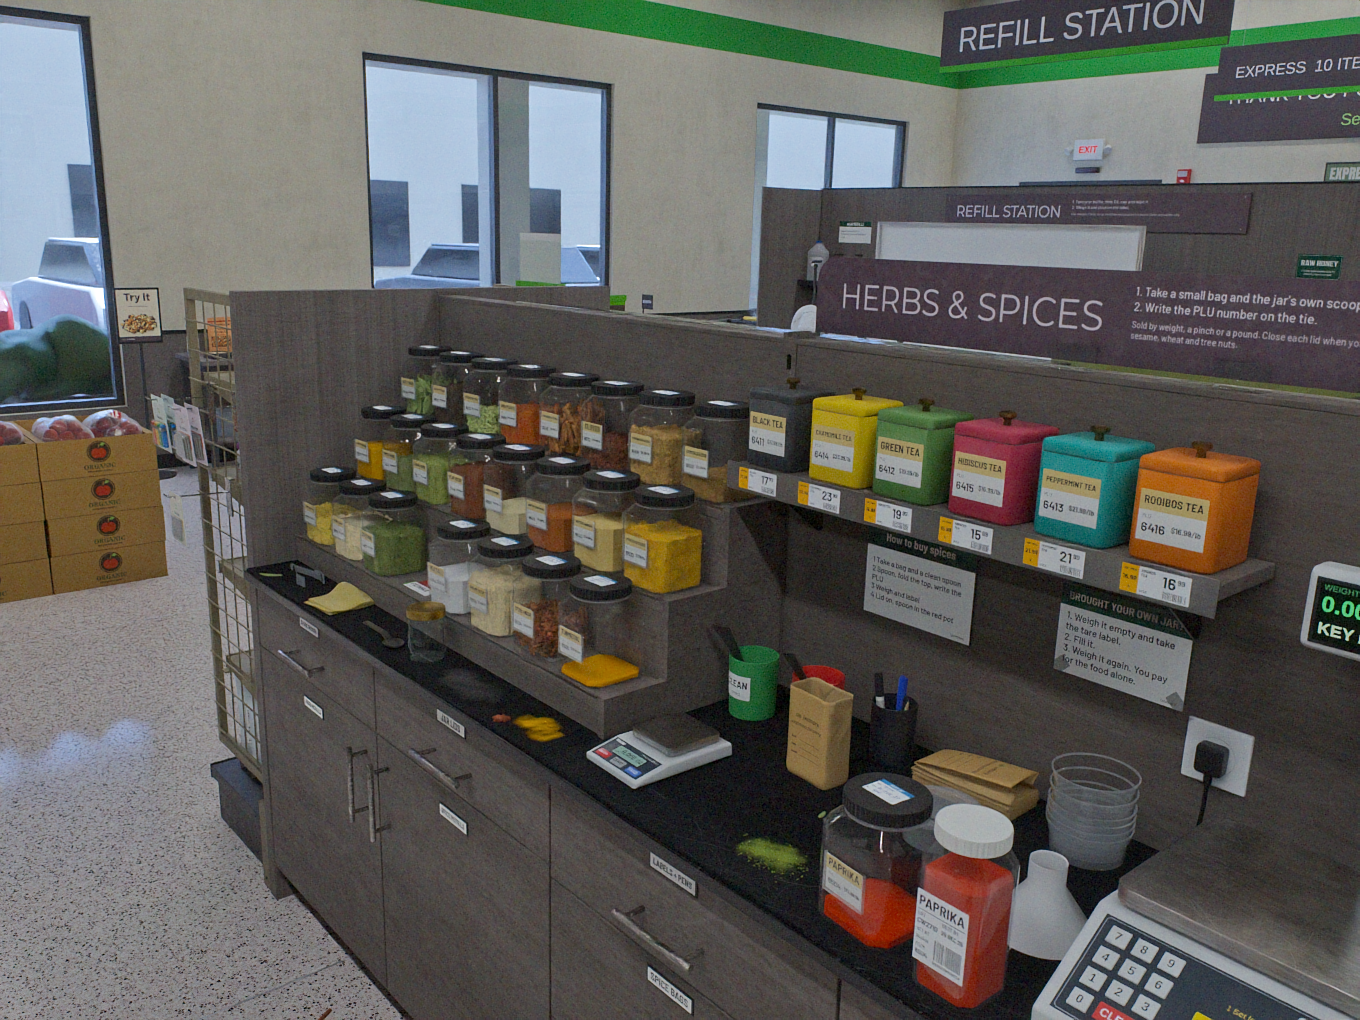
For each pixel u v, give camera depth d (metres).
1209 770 1.444
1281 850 1.259
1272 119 10.120
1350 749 1.338
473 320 2.727
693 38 10.055
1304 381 1.353
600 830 1.691
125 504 5.310
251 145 7.795
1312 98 9.850
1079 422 1.546
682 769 1.709
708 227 10.615
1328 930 1.114
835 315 1.899
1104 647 1.558
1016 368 1.608
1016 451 1.478
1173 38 5.969
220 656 3.174
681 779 1.700
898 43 11.789
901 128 12.188
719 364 2.083
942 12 12.136
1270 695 1.400
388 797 2.275
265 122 7.824
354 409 2.770
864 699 1.923
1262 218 6.060
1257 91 7.872
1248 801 1.440
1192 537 1.310
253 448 2.627
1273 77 7.782
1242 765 1.435
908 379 1.758
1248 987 1.073
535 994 1.918
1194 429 1.427
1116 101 11.208
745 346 2.024
